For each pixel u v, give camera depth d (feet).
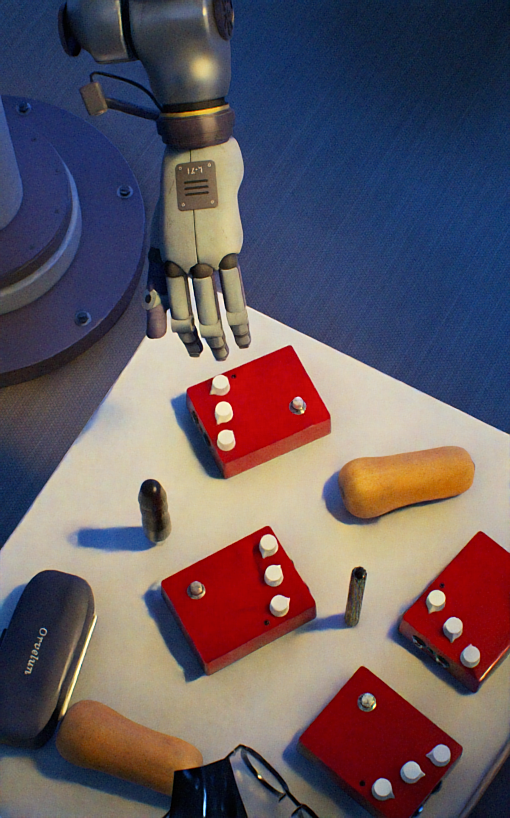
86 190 8.212
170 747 4.401
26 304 7.892
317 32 8.890
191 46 3.989
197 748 4.549
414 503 4.902
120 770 4.392
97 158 8.306
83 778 4.510
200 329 4.207
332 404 5.060
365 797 4.364
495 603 4.623
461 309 8.061
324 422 4.906
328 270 8.168
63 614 4.578
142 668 4.659
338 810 4.468
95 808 4.471
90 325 7.841
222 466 4.860
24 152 7.948
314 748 4.426
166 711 4.599
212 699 4.616
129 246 8.054
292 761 4.532
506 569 4.672
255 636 4.577
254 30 8.896
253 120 8.608
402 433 5.013
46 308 7.886
